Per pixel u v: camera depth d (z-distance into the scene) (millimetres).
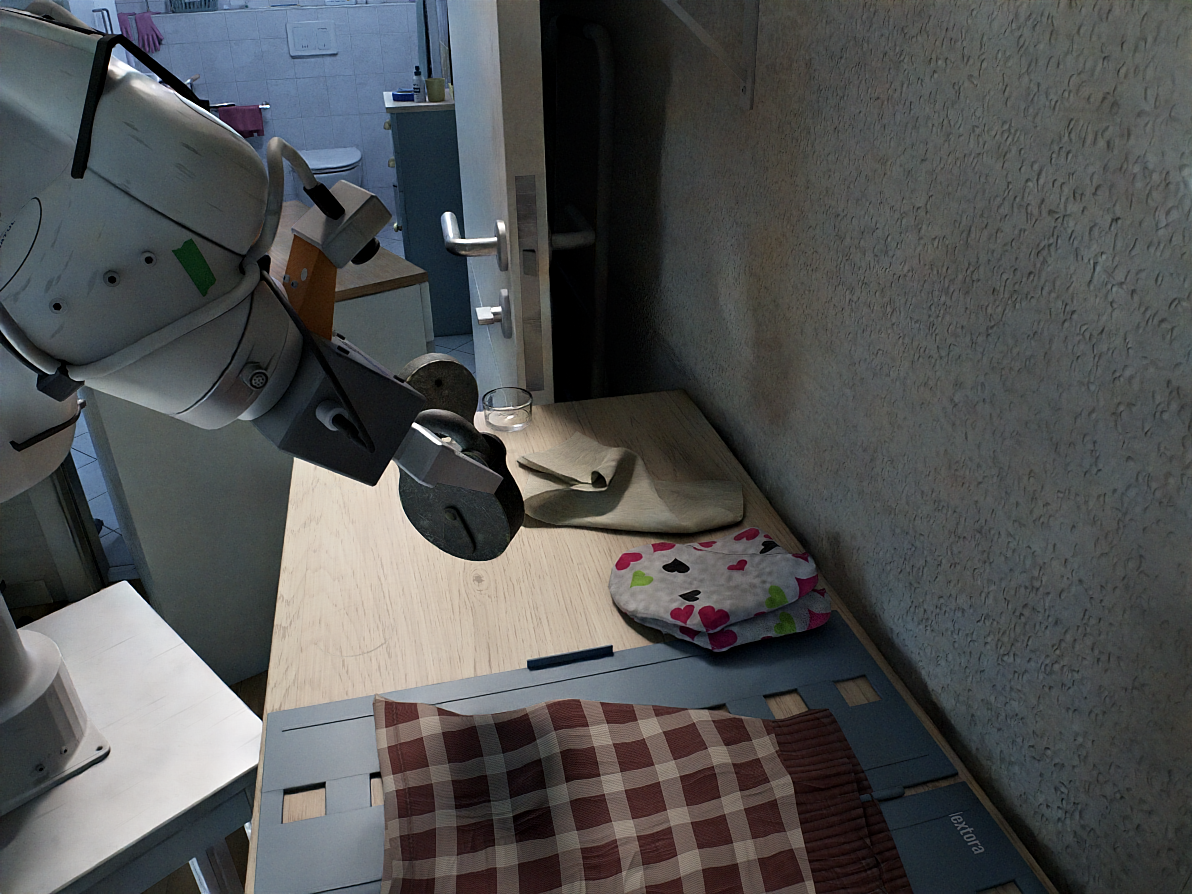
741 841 468
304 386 399
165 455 1570
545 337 959
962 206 488
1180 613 372
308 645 624
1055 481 442
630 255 1201
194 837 660
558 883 445
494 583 685
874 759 526
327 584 685
